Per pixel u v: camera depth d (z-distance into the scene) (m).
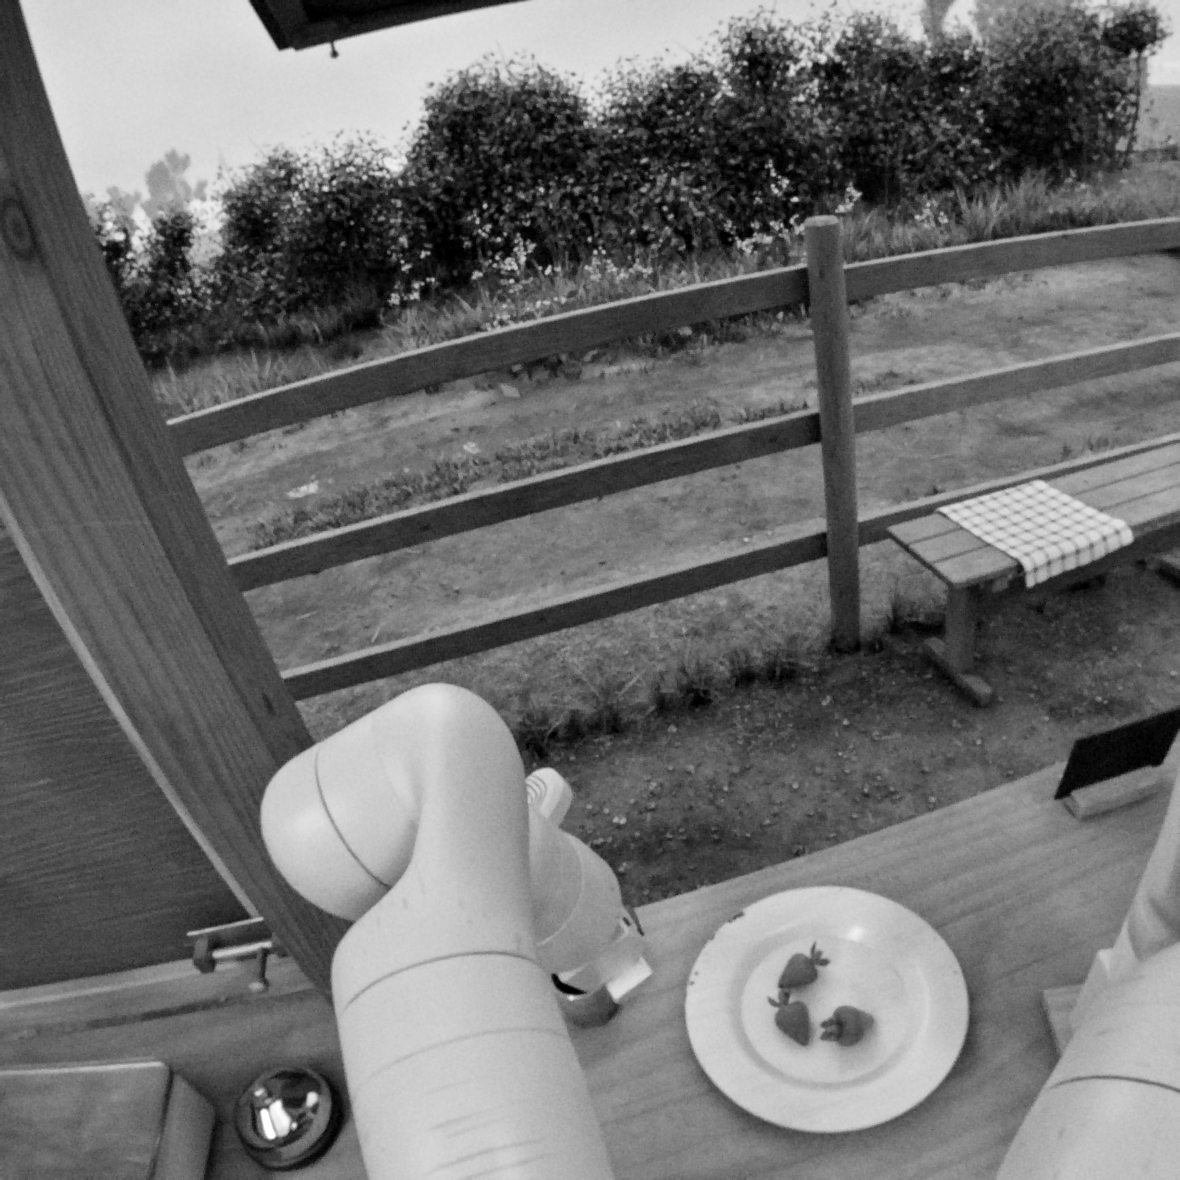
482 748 0.292
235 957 0.590
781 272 1.829
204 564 0.418
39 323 0.311
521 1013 0.219
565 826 1.962
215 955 0.587
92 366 0.331
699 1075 0.539
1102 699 1.959
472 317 5.643
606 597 2.163
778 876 0.681
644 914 0.673
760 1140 0.489
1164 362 2.176
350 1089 0.212
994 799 0.701
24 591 0.452
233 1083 0.578
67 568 0.367
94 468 0.347
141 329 8.200
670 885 1.755
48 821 0.538
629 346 5.275
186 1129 0.494
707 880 1.739
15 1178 0.426
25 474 0.340
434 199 7.781
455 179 8.067
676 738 2.160
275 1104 0.512
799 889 0.645
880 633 2.389
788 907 0.634
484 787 0.281
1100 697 1.961
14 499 0.344
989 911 0.605
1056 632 2.224
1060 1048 0.482
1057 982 0.537
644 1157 0.492
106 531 0.363
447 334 6.252
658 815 1.942
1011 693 2.054
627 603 2.186
